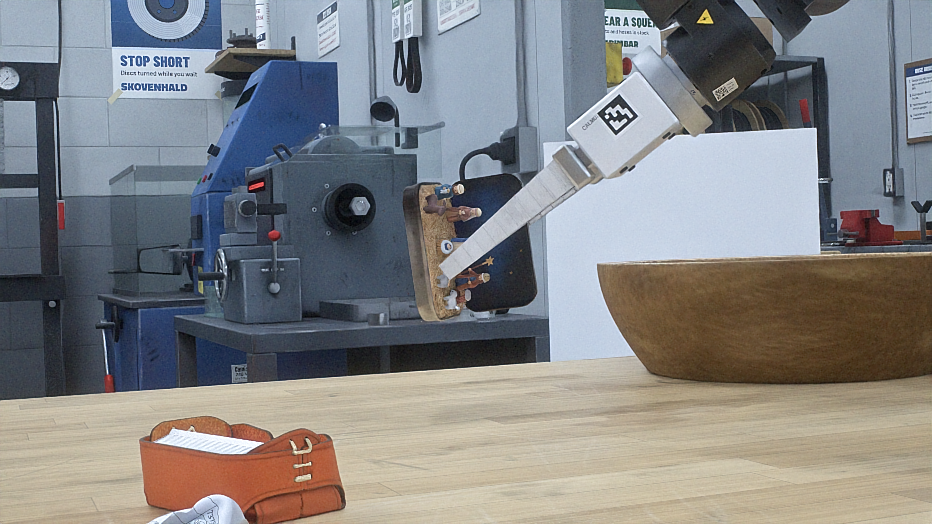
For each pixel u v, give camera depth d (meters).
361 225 2.887
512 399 1.021
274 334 2.387
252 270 2.714
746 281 1.026
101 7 4.921
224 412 0.997
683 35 0.774
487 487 0.643
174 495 0.598
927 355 1.066
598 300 1.864
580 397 1.019
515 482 0.654
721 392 1.020
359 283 2.993
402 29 3.424
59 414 1.018
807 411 0.888
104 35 4.925
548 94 2.657
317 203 2.955
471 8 3.035
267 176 3.044
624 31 5.813
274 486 0.564
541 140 2.698
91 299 4.901
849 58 5.167
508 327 2.573
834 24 5.249
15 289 4.439
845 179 5.218
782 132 1.791
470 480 0.664
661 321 1.094
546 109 2.669
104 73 4.924
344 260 2.979
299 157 2.941
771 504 0.577
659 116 0.758
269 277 2.728
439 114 3.279
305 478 0.574
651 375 1.173
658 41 5.884
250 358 2.379
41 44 4.834
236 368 3.479
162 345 3.403
